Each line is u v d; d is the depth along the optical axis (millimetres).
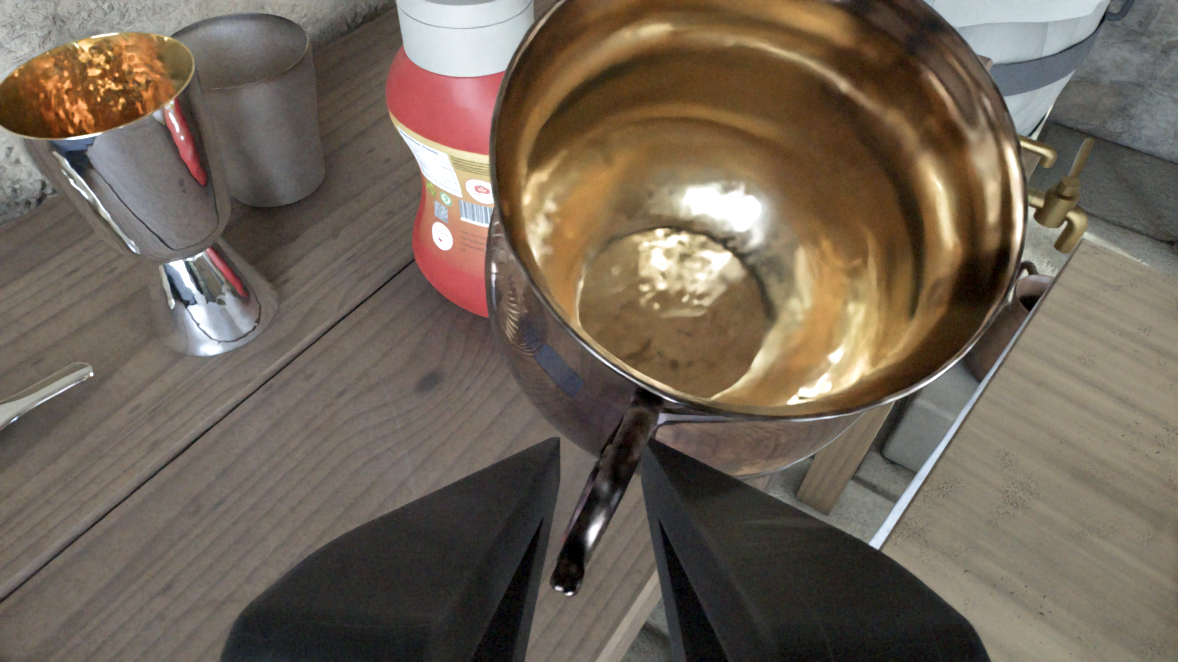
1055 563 422
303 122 448
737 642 79
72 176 307
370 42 610
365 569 82
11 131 294
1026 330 532
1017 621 400
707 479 115
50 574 325
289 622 71
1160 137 1914
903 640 69
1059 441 473
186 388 389
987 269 142
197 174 335
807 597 76
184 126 317
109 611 315
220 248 387
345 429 375
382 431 374
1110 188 1829
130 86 357
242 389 389
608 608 320
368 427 376
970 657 67
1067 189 987
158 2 509
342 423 377
